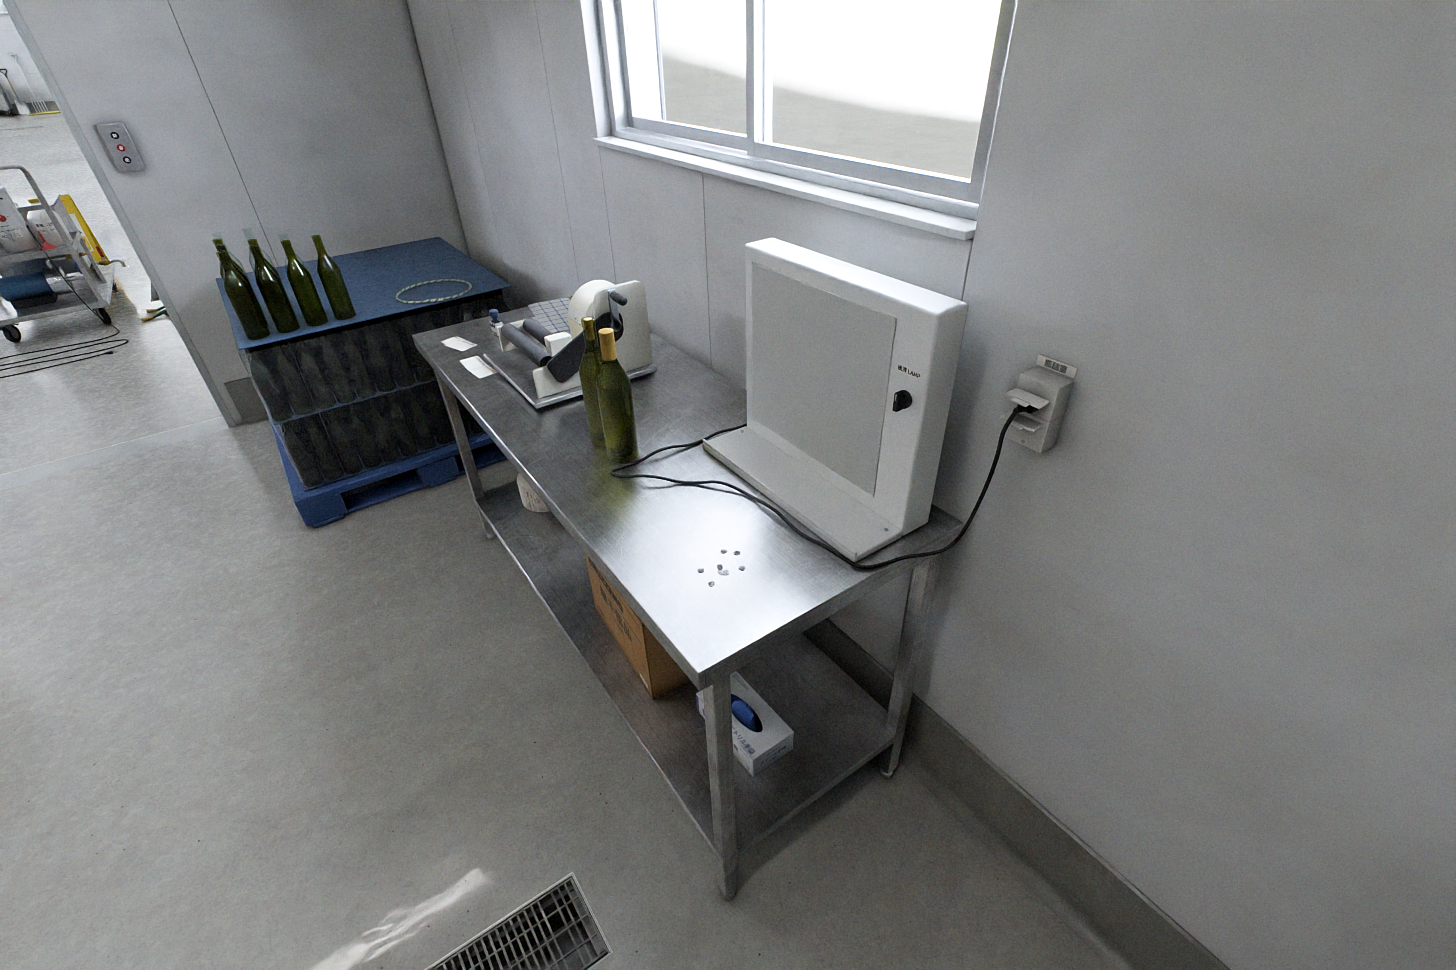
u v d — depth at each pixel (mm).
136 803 1858
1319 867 1052
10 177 10055
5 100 17302
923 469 1244
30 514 2992
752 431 1629
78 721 2086
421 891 1647
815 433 1424
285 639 2335
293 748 1983
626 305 1812
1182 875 1275
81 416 3738
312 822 1798
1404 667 866
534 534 2433
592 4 1938
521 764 1917
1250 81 785
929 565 1379
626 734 1986
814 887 1626
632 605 1233
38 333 4792
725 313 1879
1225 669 1062
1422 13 661
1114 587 1174
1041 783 1505
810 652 1950
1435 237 708
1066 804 1464
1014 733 1519
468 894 1638
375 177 3433
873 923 1558
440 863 1700
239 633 2365
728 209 1696
